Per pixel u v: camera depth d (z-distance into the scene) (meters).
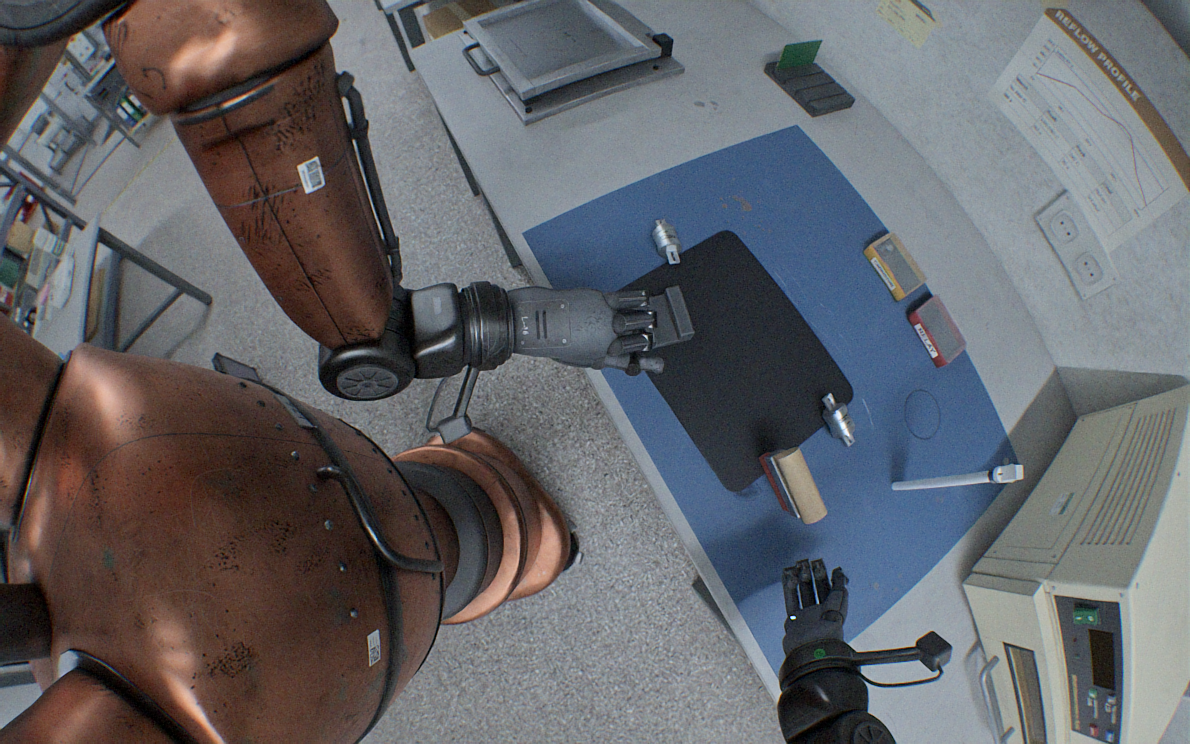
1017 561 0.328
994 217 0.493
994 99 0.376
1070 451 0.393
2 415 0.078
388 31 1.987
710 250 0.510
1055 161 0.334
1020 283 0.497
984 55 0.346
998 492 0.429
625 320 0.318
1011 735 0.292
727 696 1.132
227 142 0.103
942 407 0.462
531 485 1.072
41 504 0.094
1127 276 0.287
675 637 1.194
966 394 0.465
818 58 0.635
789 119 0.582
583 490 1.317
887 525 0.428
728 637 1.188
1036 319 0.489
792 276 0.507
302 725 0.150
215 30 0.067
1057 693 0.223
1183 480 0.166
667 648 1.185
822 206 0.535
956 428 0.454
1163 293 0.231
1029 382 0.469
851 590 0.410
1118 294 0.313
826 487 0.442
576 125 0.574
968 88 0.408
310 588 0.194
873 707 0.368
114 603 0.094
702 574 0.425
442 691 1.140
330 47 0.115
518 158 0.559
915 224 0.534
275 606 0.164
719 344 0.480
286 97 0.103
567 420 1.372
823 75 0.590
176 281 1.267
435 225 1.565
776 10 0.644
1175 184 0.156
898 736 0.351
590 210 0.531
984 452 0.444
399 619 0.273
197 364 1.439
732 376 0.471
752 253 0.509
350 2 2.179
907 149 0.576
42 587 0.085
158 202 1.737
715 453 0.450
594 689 1.150
